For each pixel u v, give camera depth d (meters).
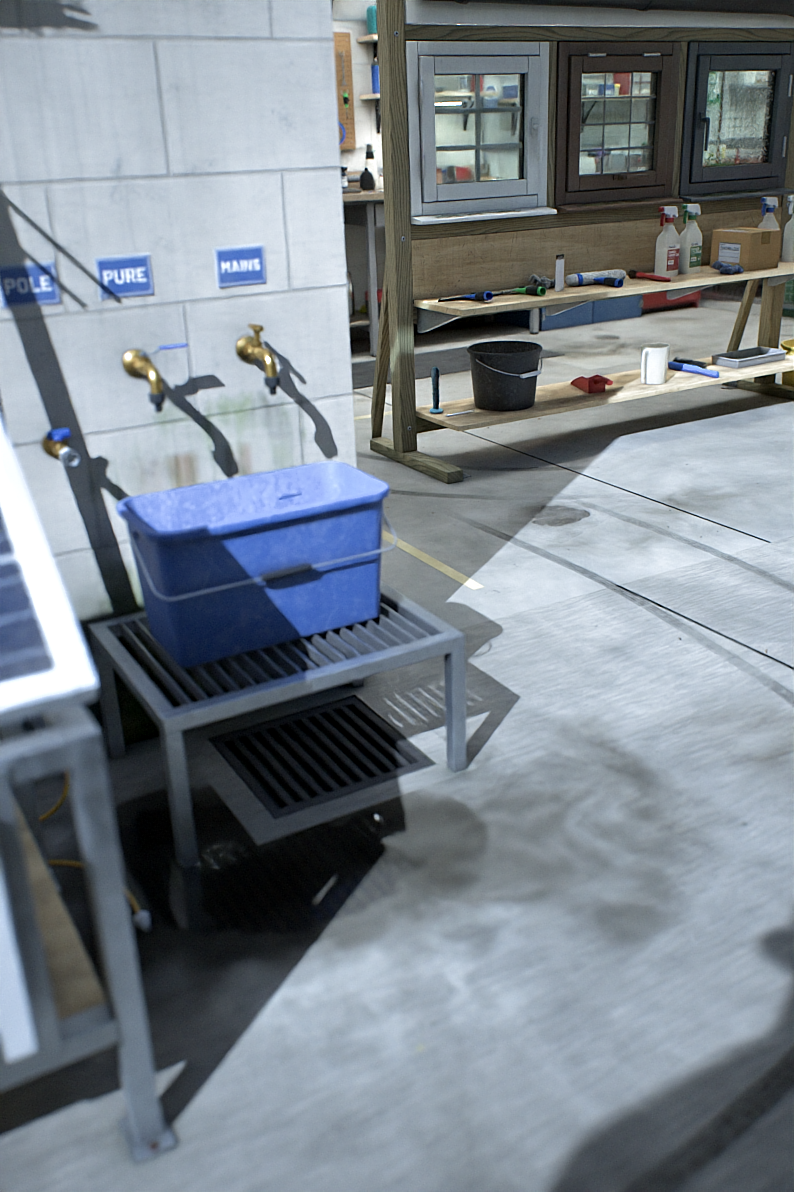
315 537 2.021
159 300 2.071
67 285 1.980
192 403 2.169
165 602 1.948
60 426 2.054
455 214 4.021
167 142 1.988
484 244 4.142
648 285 4.199
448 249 4.072
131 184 1.980
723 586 3.028
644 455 4.268
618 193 4.370
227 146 2.043
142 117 1.953
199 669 1.987
